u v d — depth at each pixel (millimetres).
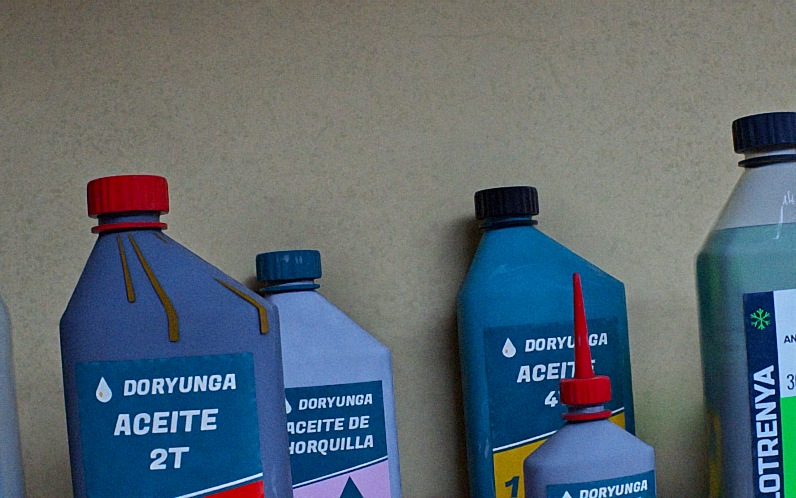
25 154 657
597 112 708
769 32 730
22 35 662
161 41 674
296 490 604
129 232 480
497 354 621
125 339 463
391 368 632
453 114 695
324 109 684
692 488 698
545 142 702
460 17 700
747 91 724
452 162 692
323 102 685
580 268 633
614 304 632
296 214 677
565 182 701
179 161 670
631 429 632
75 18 668
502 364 620
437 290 685
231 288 477
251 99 679
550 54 707
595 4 714
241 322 470
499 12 704
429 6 698
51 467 645
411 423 677
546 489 495
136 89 670
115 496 458
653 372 700
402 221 685
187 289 470
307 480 605
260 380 472
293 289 622
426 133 692
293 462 605
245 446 465
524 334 621
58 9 666
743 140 531
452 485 677
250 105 678
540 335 621
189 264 479
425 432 677
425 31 697
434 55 696
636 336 700
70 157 661
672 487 696
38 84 661
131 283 470
